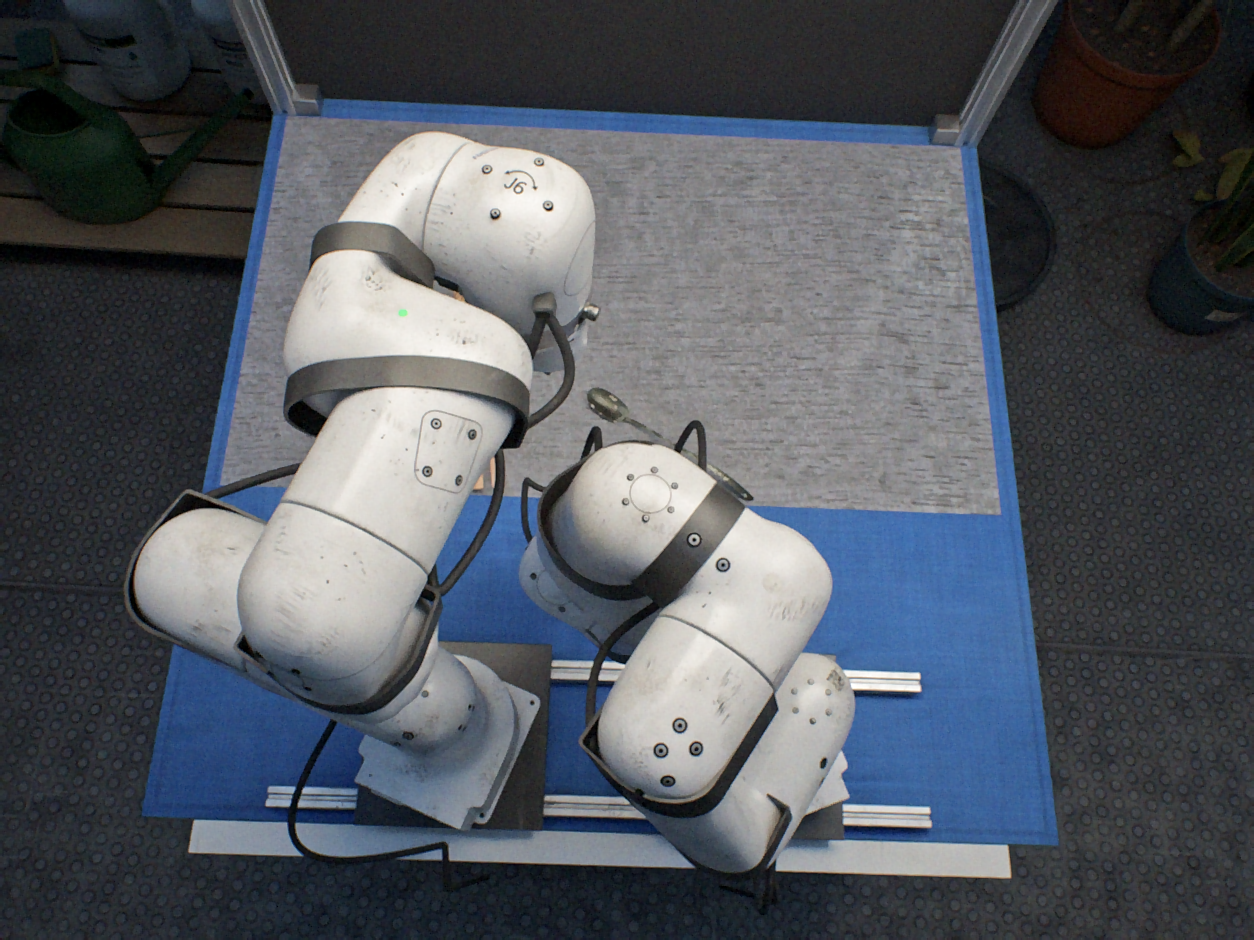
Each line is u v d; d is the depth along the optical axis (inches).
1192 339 78.90
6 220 72.67
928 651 40.79
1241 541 73.02
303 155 48.32
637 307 45.98
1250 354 78.59
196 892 62.19
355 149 48.54
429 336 18.74
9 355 74.91
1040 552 72.19
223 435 43.08
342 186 47.76
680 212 47.90
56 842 62.93
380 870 63.00
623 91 48.53
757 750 27.40
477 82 48.25
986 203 79.06
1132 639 70.14
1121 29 76.19
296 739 38.72
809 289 46.63
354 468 17.81
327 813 37.81
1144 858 64.81
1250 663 69.62
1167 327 79.21
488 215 19.74
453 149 20.50
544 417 21.26
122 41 71.14
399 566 17.86
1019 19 42.27
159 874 62.48
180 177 74.49
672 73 47.31
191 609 20.49
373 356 18.59
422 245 20.78
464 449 18.76
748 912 62.86
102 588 68.93
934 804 38.68
